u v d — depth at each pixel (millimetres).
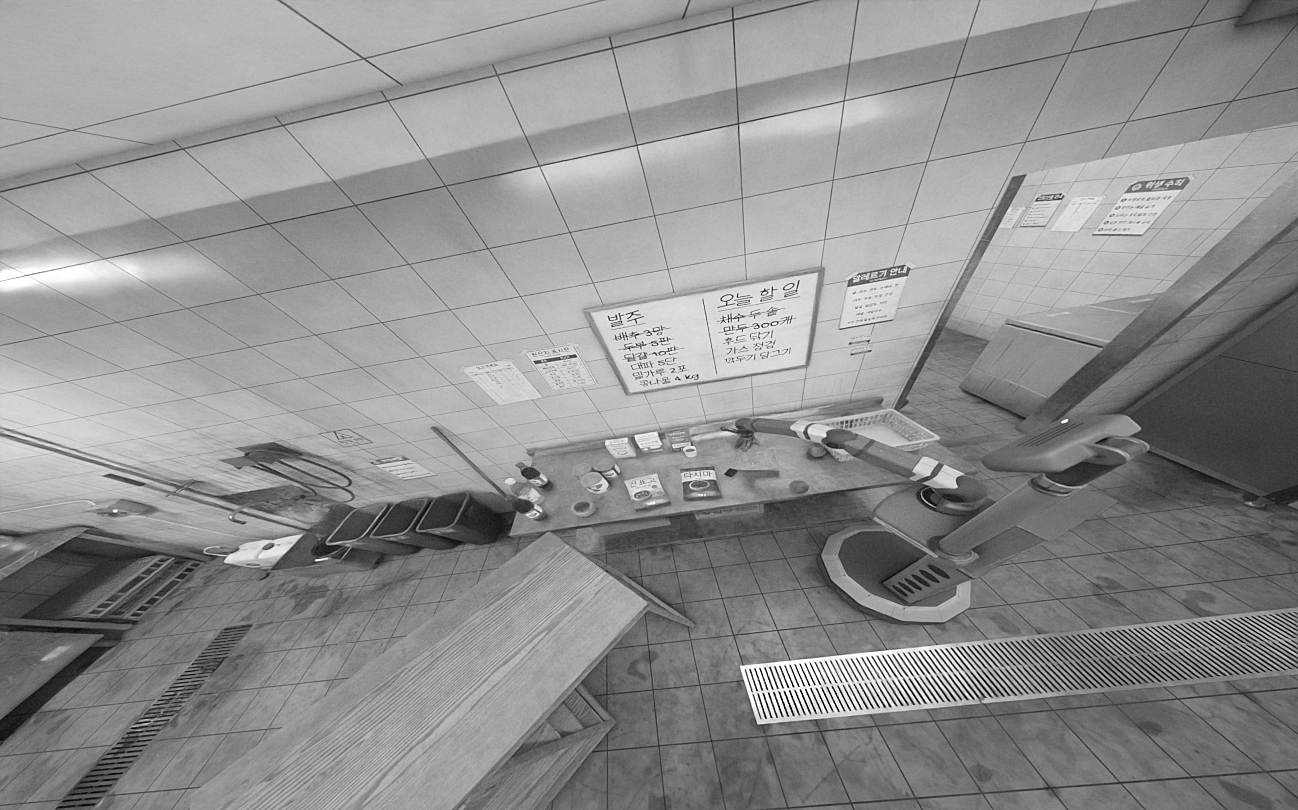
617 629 906
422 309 1119
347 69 613
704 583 1763
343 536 2038
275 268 976
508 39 619
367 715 832
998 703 1198
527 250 995
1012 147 889
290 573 2107
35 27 408
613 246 1007
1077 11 702
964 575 940
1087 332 1906
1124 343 1638
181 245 908
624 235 985
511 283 1073
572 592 1021
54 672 1836
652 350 1338
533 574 1099
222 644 2000
